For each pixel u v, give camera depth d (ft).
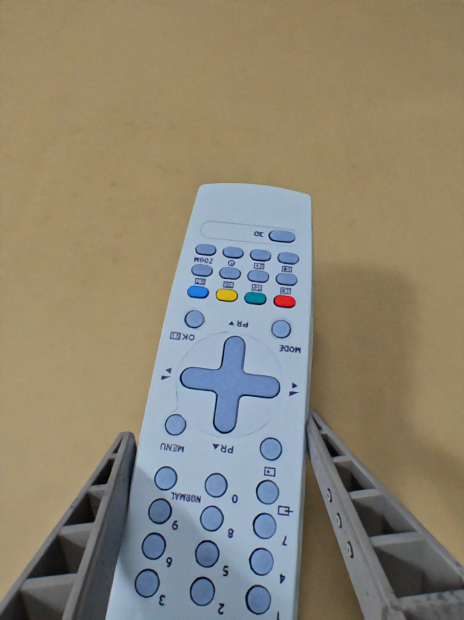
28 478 0.619
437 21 1.826
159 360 0.515
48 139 1.102
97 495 0.417
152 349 0.762
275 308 0.543
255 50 1.509
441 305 0.879
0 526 0.580
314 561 0.586
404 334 0.827
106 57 1.389
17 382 0.704
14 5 1.570
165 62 1.401
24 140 1.091
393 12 1.845
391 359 0.791
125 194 1.000
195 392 0.499
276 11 1.740
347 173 1.121
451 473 0.674
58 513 0.595
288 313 0.540
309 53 1.531
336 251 0.946
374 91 1.402
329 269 0.912
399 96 1.396
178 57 1.429
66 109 1.191
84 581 0.317
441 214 1.053
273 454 0.467
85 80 1.292
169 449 0.472
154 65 1.383
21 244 0.883
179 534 0.437
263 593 0.414
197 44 1.499
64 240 0.899
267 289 0.554
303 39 1.598
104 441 0.659
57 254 0.875
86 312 0.797
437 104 1.386
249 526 0.440
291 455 0.469
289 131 1.217
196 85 1.328
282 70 1.436
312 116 1.276
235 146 1.151
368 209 1.041
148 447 0.473
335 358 0.782
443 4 1.961
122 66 1.362
